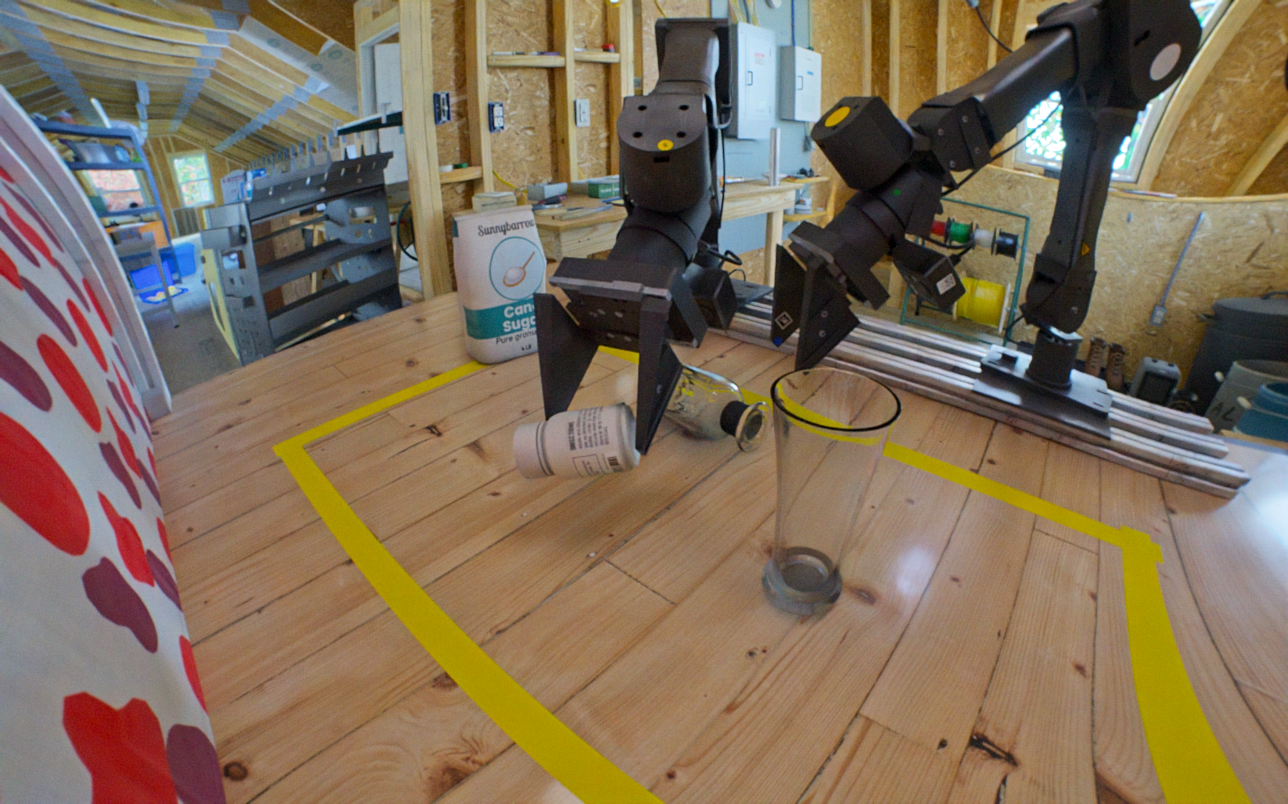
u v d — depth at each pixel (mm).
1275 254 1970
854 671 320
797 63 2865
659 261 387
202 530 428
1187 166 2701
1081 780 231
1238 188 2538
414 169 1632
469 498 493
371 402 664
